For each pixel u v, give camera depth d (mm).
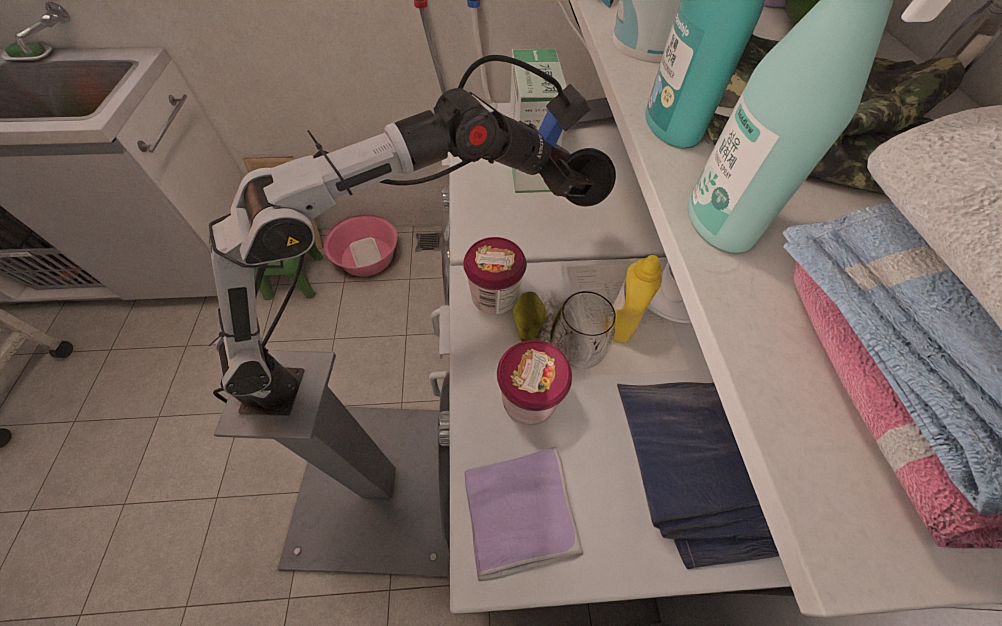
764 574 578
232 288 503
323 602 1245
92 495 1395
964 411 199
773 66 260
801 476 248
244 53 1396
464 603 554
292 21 1328
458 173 1037
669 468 596
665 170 403
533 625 1223
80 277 1771
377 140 484
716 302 317
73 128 1113
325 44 1390
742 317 310
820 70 237
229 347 578
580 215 963
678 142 416
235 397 700
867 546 228
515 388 605
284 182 454
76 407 1561
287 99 1534
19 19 1275
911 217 212
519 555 576
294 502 1394
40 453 1467
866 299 240
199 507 1381
